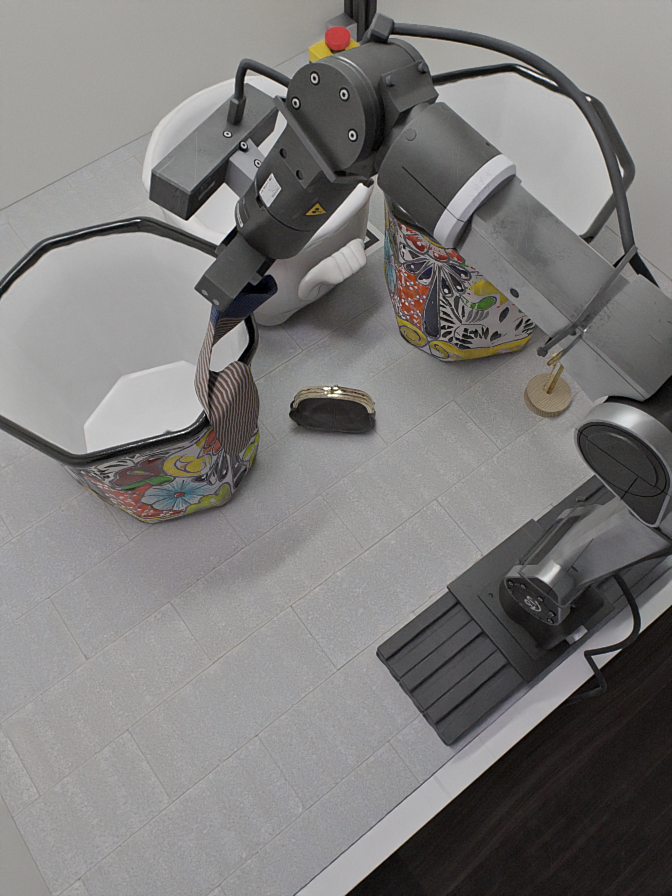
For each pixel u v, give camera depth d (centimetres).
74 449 83.3
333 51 113.0
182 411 89.9
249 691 78.6
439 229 40.4
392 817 73.6
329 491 88.3
